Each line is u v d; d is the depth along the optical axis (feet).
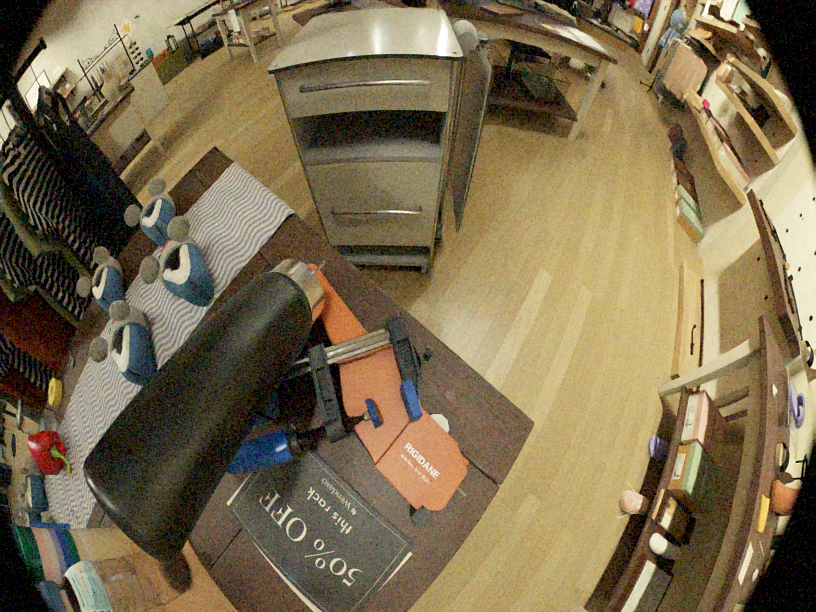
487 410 0.883
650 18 10.002
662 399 3.116
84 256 1.235
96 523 0.577
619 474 2.787
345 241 3.389
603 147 5.592
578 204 4.680
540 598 2.244
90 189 1.054
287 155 5.316
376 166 2.393
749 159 2.058
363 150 2.327
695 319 3.400
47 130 0.545
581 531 2.558
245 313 0.561
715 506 1.434
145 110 7.106
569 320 3.754
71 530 0.305
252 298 0.602
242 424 0.469
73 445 0.718
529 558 2.519
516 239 4.324
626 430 3.026
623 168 5.304
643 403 3.144
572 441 3.078
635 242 4.351
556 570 2.385
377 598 0.643
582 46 3.299
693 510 1.706
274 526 0.728
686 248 4.350
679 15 3.927
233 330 0.515
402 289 4.009
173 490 0.285
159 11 6.898
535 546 2.577
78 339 0.990
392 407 0.793
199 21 9.619
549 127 5.726
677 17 4.105
